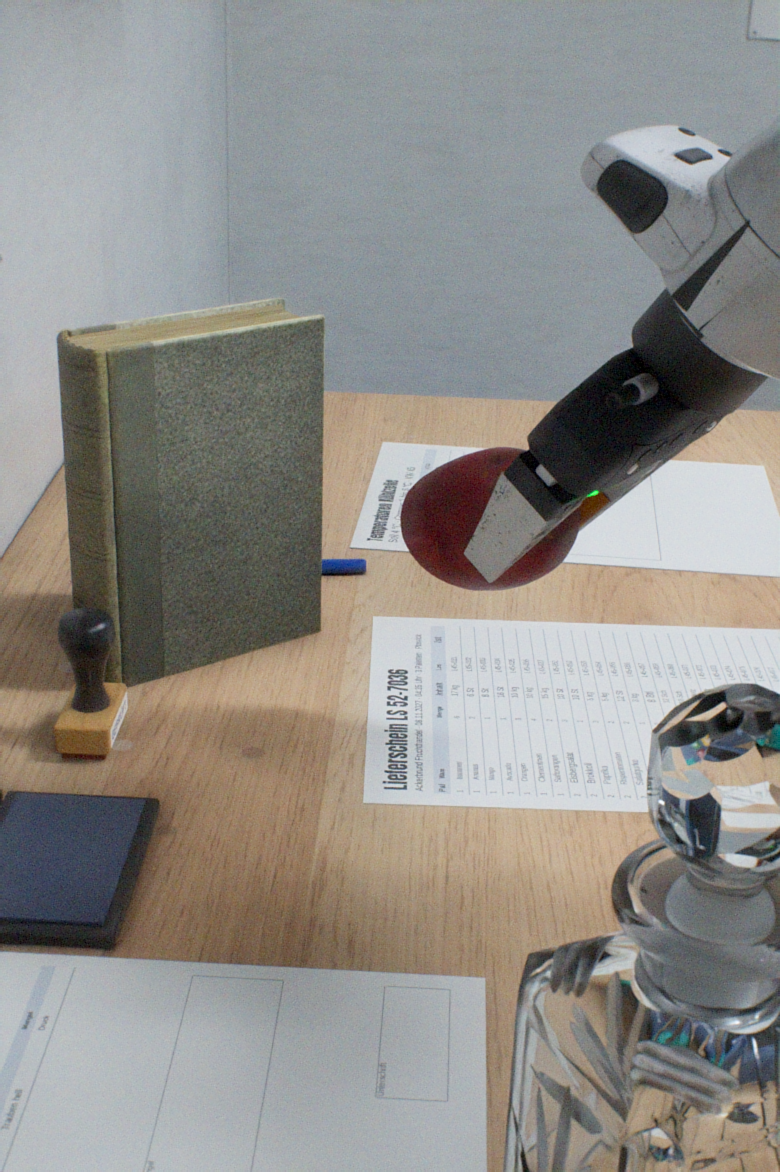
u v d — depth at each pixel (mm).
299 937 693
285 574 925
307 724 859
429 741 845
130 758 822
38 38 1083
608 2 1931
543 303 2097
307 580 937
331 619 975
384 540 1084
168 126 1577
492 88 1981
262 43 1970
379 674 911
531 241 2062
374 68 1977
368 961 679
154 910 707
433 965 678
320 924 701
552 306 2099
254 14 1956
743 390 673
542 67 1968
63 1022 637
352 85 1987
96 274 1293
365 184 2040
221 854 747
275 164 2034
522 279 2085
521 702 887
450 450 1248
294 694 888
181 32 1622
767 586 1039
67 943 680
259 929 697
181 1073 613
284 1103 600
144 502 849
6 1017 638
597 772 822
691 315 638
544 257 2071
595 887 733
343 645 944
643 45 1951
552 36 1951
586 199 2036
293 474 901
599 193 657
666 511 1148
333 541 1083
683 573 1053
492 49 1961
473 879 736
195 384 840
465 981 668
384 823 775
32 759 818
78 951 679
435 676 911
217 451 864
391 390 2159
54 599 988
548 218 2048
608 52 1956
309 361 878
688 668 930
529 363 2134
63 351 812
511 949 690
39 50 1087
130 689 888
